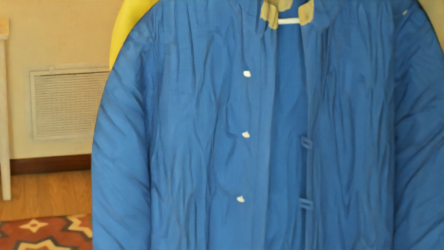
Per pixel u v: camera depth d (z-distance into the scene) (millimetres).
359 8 1412
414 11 1447
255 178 1447
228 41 1402
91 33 4342
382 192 1486
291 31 1450
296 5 1443
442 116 1450
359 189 1489
